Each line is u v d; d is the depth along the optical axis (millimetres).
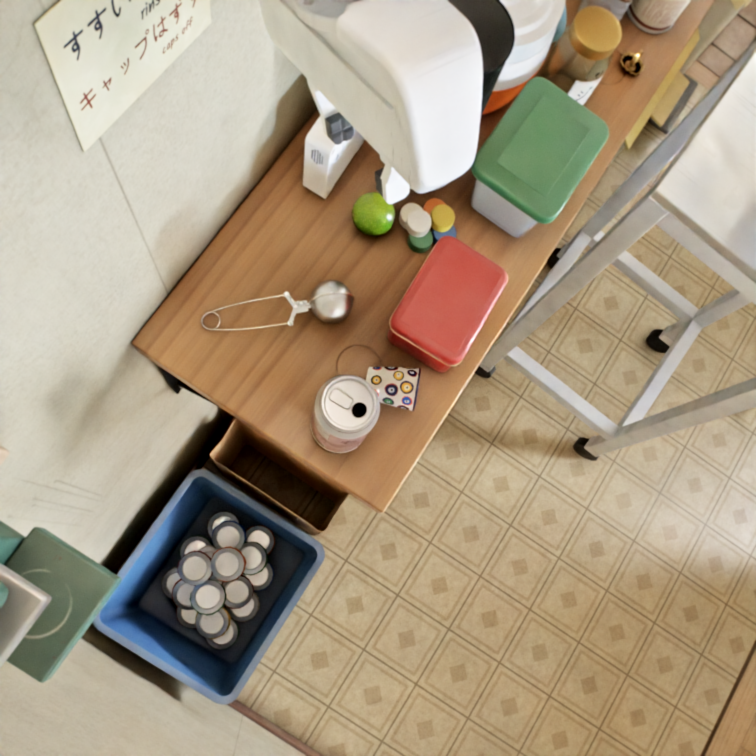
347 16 317
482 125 828
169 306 729
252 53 576
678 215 839
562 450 1662
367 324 763
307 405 737
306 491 1540
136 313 688
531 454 1646
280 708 1458
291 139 784
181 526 1395
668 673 1619
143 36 431
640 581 1643
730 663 1649
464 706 1525
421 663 1524
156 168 549
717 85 1057
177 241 671
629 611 1626
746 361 1789
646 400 1492
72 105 410
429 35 306
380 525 1557
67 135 425
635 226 901
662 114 1384
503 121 731
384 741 1484
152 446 1051
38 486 733
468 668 1540
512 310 797
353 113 376
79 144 441
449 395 767
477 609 1565
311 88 432
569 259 1514
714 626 1657
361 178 790
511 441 1643
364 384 628
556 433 1666
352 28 313
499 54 657
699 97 1895
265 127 696
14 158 395
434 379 767
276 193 769
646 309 1762
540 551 1612
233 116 616
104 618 1208
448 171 349
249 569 1424
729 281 879
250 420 724
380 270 776
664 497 1688
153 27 434
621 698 1590
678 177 837
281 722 1454
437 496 1590
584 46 746
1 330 490
